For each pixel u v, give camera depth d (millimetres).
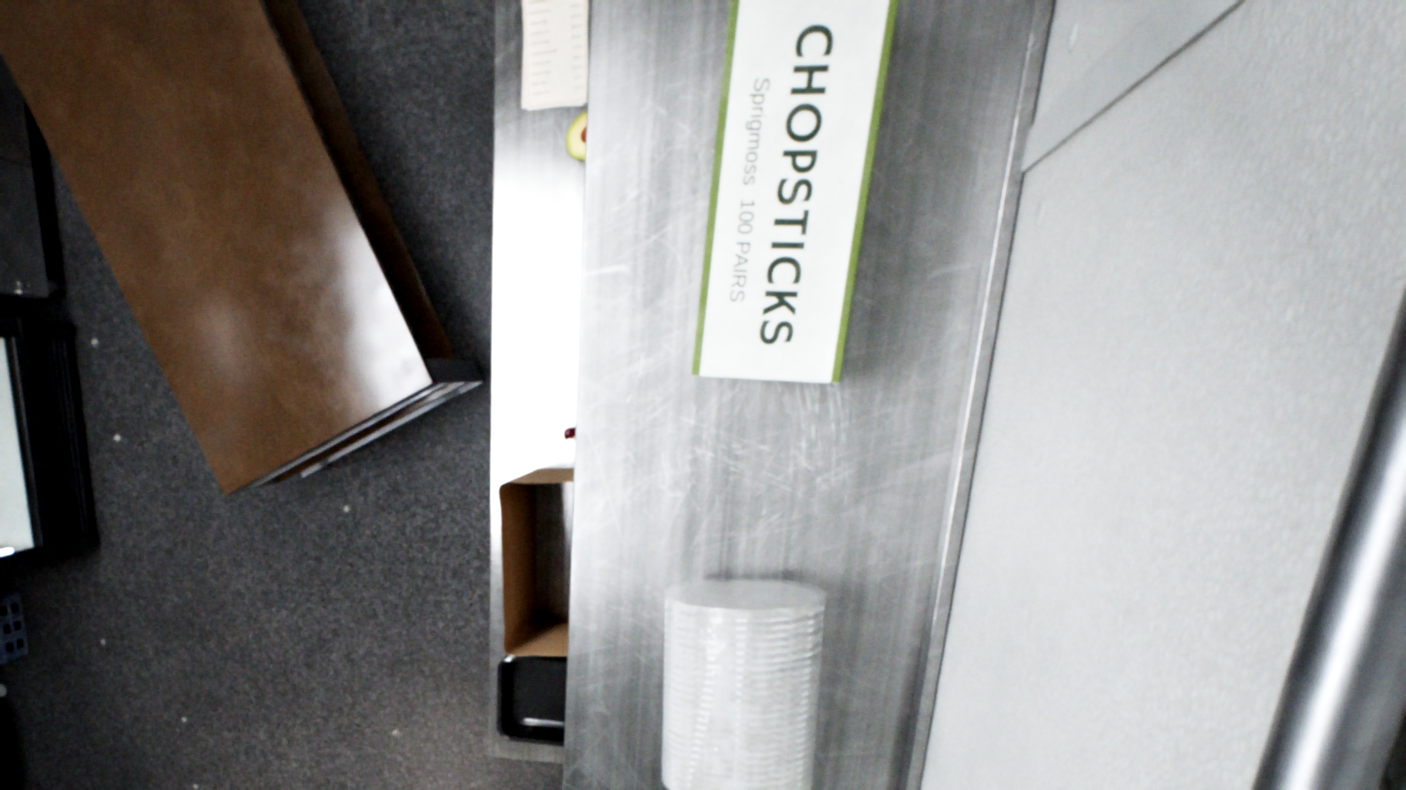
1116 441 428
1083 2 545
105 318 2791
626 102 708
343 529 2806
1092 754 421
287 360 2232
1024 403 584
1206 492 339
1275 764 231
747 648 698
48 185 2707
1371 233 261
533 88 1546
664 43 690
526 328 1672
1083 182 511
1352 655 214
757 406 752
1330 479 267
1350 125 276
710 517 789
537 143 1573
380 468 2716
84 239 2730
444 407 2613
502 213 1622
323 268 2141
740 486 775
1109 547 424
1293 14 314
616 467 796
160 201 2190
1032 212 607
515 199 1609
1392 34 261
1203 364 351
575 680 866
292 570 2892
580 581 835
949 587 729
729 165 631
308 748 3078
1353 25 280
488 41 2298
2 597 3117
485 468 2637
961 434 698
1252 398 313
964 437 694
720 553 796
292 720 3061
